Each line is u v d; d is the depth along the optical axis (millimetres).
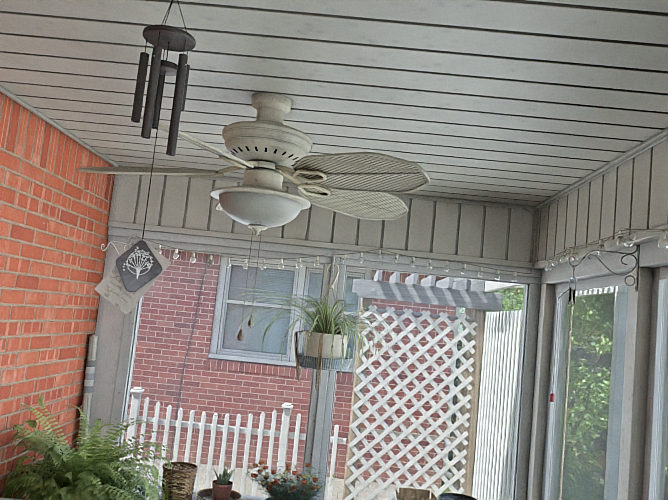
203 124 2699
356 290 5586
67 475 2714
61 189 3082
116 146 3255
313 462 3562
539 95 2000
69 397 3419
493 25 1577
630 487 2339
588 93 1944
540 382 3501
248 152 2187
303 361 3335
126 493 2729
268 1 1570
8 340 2732
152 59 1332
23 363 2880
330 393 3613
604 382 2858
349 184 2104
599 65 1755
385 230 3683
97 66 2139
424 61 1832
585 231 2906
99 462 2831
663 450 2291
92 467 2721
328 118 2446
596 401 2925
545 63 1764
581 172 2852
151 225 3700
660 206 2213
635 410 2368
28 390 2952
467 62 1809
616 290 2827
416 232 3679
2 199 2578
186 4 1632
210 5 1630
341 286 3677
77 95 2476
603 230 2697
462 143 2595
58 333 3208
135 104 1362
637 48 1621
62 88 2409
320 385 3607
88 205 3419
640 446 2354
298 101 2285
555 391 3471
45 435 2992
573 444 3153
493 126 2343
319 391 3603
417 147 2719
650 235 2253
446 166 2987
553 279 3431
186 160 3413
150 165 3633
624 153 2503
